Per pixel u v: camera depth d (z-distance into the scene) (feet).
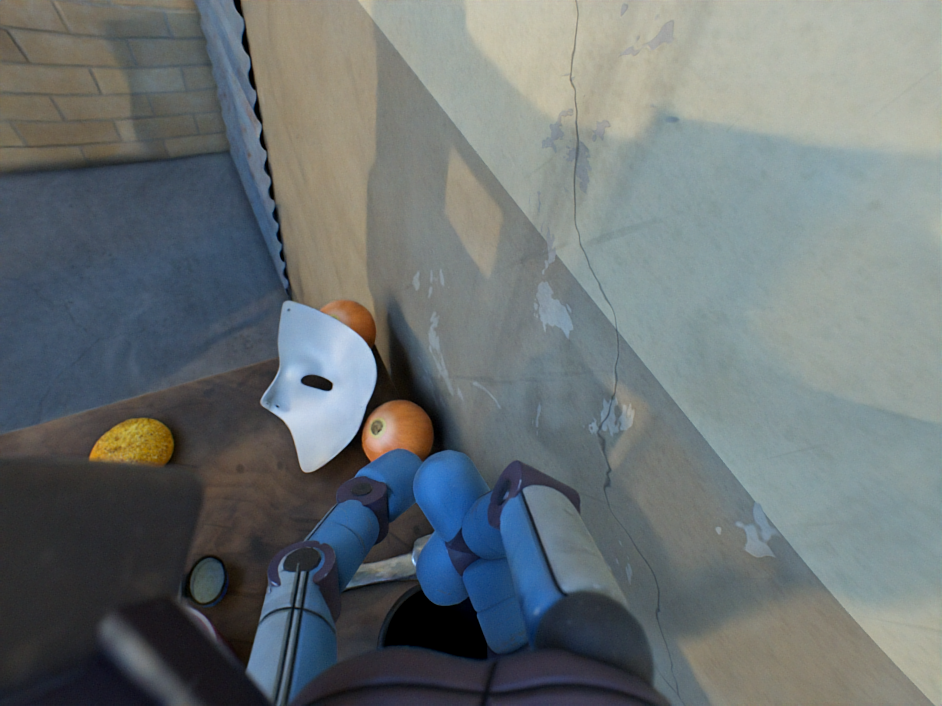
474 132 1.302
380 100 1.807
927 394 0.594
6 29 5.520
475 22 1.172
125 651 0.174
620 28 0.823
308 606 0.433
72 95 6.004
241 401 2.148
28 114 5.996
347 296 3.164
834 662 0.803
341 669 0.266
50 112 6.044
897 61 0.547
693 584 1.025
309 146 2.961
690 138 0.763
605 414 1.128
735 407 0.820
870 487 0.674
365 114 1.982
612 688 0.251
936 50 0.527
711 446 0.886
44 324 5.171
